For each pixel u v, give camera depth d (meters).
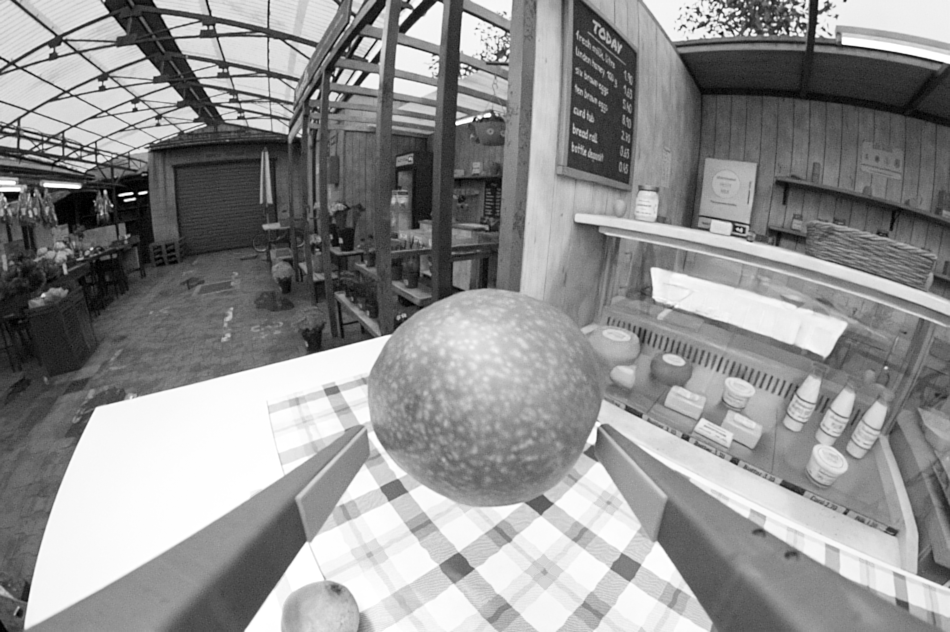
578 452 0.074
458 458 0.068
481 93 2.872
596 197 0.996
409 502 0.346
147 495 0.241
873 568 0.134
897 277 0.323
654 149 1.242
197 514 0.251
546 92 0.710
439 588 0.242
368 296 2.081
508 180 0.746
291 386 0.552
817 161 1.203
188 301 3.286
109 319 2.435
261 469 0.350
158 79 2.094
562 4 0.650
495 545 0.296
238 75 2.743
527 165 0.740
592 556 0.277
